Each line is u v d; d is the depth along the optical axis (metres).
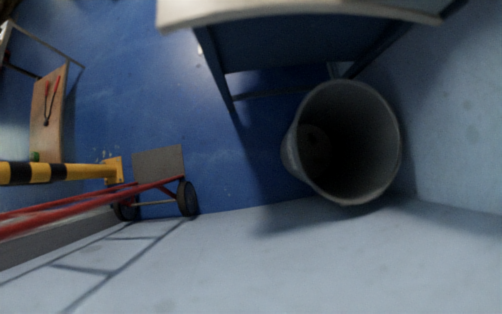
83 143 1.116
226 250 0.525
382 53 0.603
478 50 0.235
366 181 0.653
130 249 0.577
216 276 0.380
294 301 0.260
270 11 0.313
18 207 1.091
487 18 0.184
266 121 1.109
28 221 0.196
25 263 0.358
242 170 1.094
